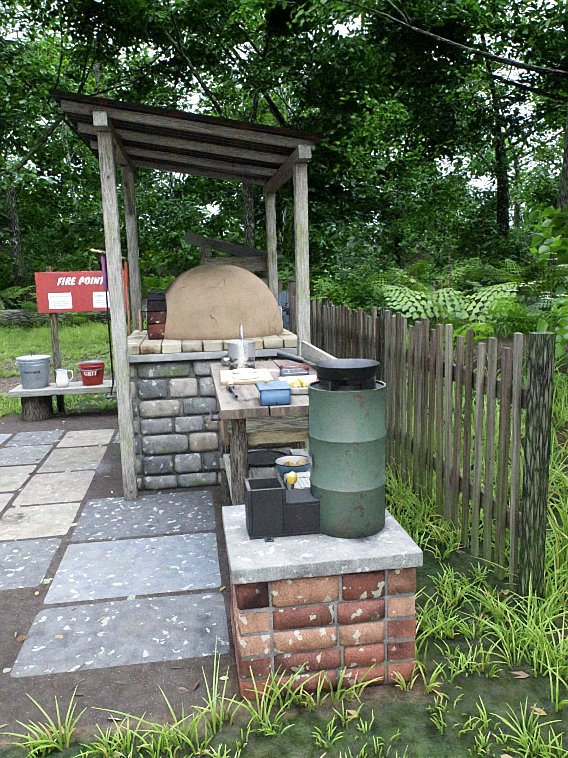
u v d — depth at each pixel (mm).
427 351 3208
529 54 19248
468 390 2721
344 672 1922
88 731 1799
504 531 2485
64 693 1963
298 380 2702
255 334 3899
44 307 5923
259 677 1899
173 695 1939
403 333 3514
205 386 3742
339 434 1934
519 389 2297
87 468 4276
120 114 3234
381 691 1935
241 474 2406
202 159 4262
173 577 2696
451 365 2906
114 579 2693
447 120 21425
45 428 5462
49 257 23414
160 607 2455
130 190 4593
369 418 1935
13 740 1772
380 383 2060
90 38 16359
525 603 2341
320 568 1844
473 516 2721
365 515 1983
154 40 19203
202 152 4118
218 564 2807
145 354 3647
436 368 3048
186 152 4177
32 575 2750
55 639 2256
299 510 2010
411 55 20575
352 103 17613
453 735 1744
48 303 5922
